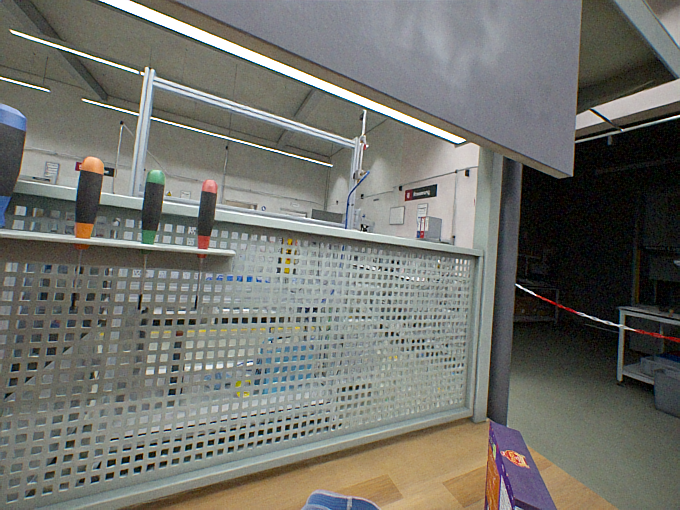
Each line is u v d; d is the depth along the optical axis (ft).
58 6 12.341
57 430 4.283
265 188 26.095
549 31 0.794
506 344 1.997
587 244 22.969
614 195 21.717
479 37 0.652
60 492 0.971
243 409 1.254
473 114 0.642
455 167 12.971
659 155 19.662
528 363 11.753
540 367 11.451
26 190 0.907
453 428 1.818
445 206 13.284
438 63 0.590
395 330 1.653
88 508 0.976
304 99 17.873
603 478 5.592
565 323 21.896
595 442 6.765
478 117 0.650
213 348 1.198
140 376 1.078
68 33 14.129
